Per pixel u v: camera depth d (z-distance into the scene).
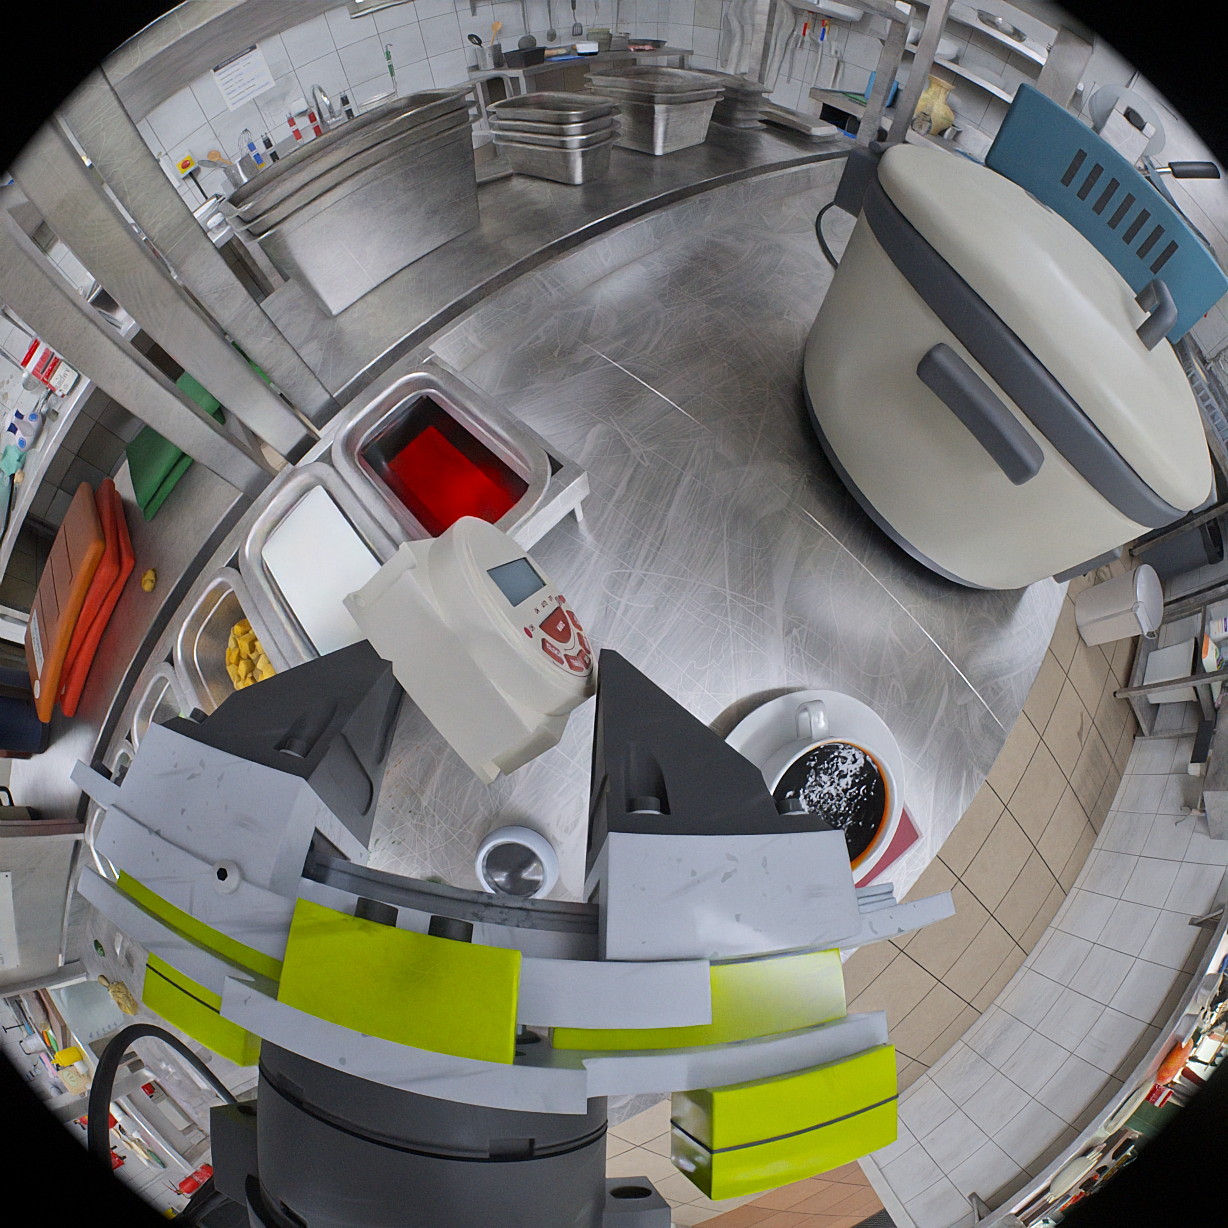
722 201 0.427
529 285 0.370
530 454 0.273
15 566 0.649
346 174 0.217
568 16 0.807
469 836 0.311
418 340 0.362
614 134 0.352
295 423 0.264
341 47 0.463
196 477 0.324
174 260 0.122
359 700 0.084
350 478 0.274
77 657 0.260
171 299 0.117
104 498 0.278
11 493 0.515
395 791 0.318
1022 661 0.328
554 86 1.282
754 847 0.065
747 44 0.969
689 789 0.078
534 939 0.058
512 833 0.289
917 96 0.295
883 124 0.817
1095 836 1.013
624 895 0.058
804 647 0.338
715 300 0.420
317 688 0.084
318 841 0.065
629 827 0.068
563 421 0.385
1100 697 1.149
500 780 0.320
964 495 0.239
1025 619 0.337
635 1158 0.809
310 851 0.062
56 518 0.940
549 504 0.267
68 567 0.232
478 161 1.235
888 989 0.972
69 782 0.248
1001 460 0.177
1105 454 0.128
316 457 0.282
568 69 1.196
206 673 0.270
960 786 0.307
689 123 0.387
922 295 0.173
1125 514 0.145
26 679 0.232
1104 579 1.261
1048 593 0.342
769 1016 0.050
